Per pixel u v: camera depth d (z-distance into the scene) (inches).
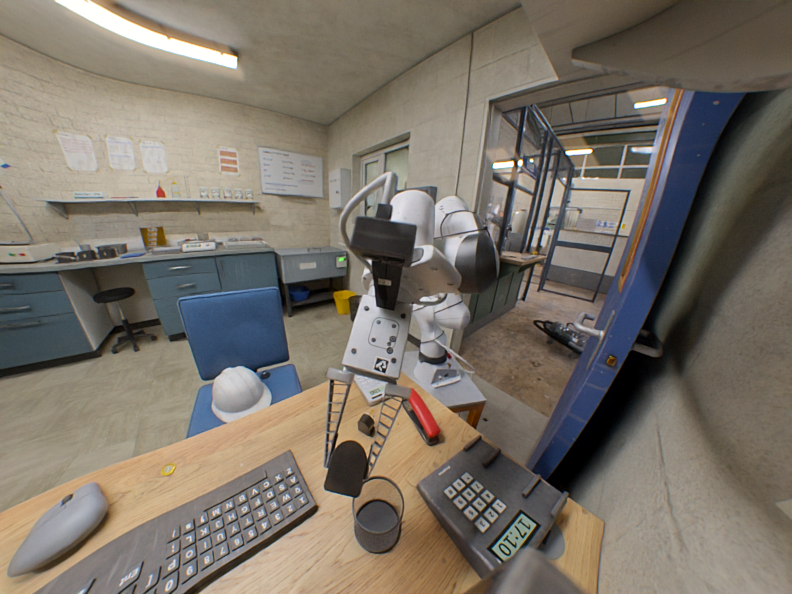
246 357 38.86
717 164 16.70
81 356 56.31
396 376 8.27
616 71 7.10
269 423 19.44
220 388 29.62
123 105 57.60
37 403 40.13
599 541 10.62
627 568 7.98
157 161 69.69
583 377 18.32
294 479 14.40
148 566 8.39
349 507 13.49
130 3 34.36
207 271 75.36
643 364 20.70
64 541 8.66
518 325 106.50
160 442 38.85
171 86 62.24
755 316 7.85
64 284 49.22
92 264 51.81
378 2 37.89
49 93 47.68
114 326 73.26
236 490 13.15
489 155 52.76
